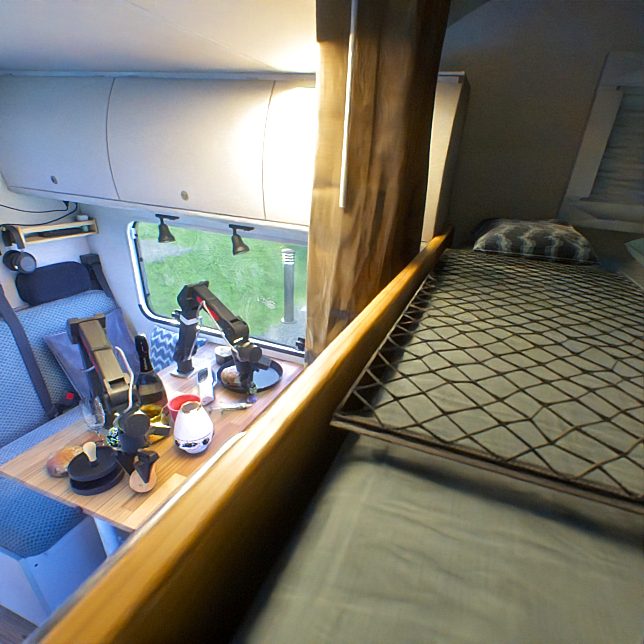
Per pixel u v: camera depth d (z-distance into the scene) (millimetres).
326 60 624
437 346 497
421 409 367
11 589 1388
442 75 967
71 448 1107
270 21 722
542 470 280
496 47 1075
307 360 909
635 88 992
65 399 1766
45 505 1316
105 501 1024
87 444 1032
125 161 1289
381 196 650
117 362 1010
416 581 216
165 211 1337
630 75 973
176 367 1667
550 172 1152
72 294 1823
